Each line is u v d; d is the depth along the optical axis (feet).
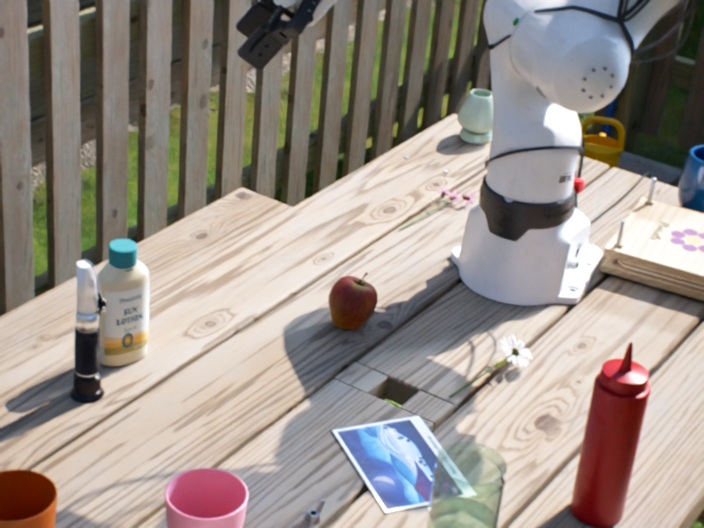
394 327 6.033
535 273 6.218
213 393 5.506
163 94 9.131
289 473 5.125
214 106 13.600
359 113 11.305
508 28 5.886
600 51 5.548
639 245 6.532
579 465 4.980
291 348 5.818
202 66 9.375
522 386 5.721
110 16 8.463
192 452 5.183
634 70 12.865
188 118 9.439
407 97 11.883
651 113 13.348
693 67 13.031
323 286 6.259
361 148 11.523
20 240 8.467
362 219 6.821
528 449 5.366
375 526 4.917
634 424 4.813
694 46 16.026
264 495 5.009
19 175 8.271
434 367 5.785
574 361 5.910
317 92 14.030
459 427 5.448
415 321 6.074
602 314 6.251
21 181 8.302
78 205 8.800
